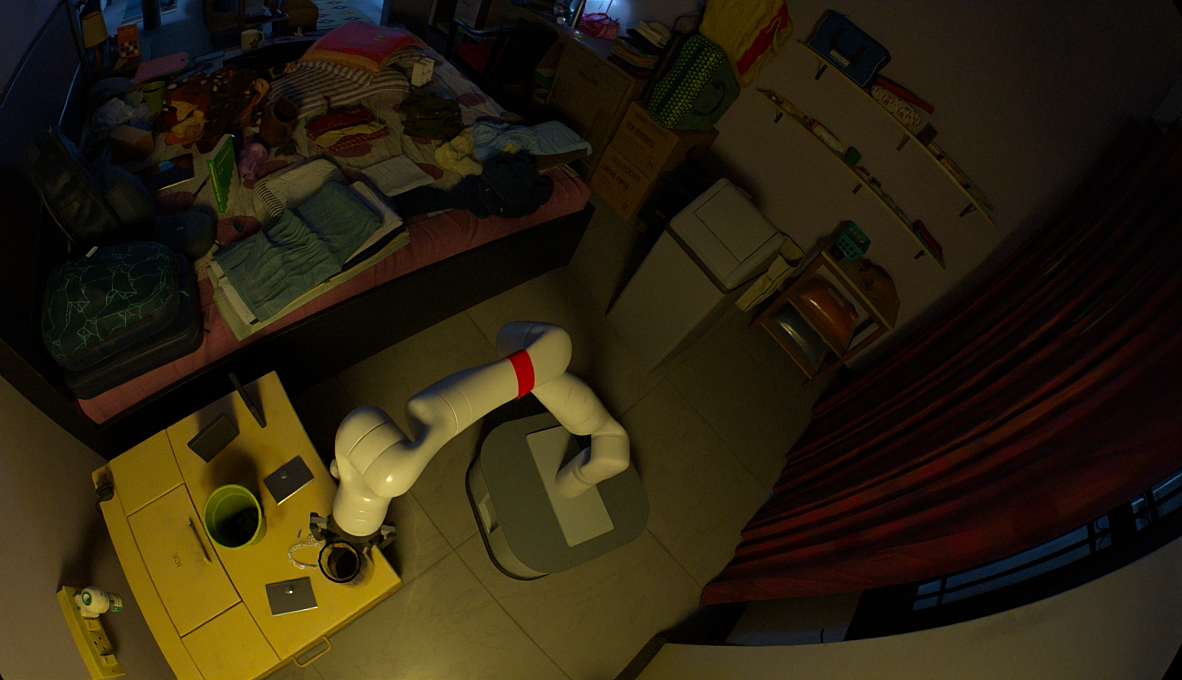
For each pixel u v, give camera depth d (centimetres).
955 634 42.8
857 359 241.6
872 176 193.4
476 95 190.4
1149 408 31.9
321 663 87.7
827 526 119.0
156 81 105.8
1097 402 48.9
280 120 122.6
